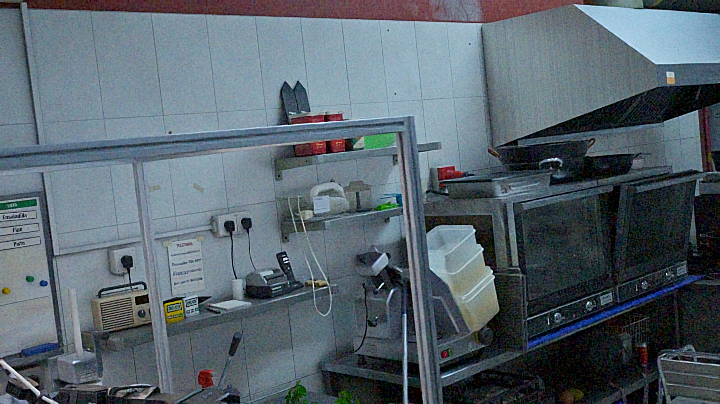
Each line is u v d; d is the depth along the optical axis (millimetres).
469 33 4619
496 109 4683
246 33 3609
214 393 1555
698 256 5554
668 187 4672
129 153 1251
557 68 4368
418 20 4354
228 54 3544
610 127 5275
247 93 3606
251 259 3543
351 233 3995
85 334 3023
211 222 3456
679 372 3875
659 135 6034
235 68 3567
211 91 3483
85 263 3097
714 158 5794
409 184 1646
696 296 4679
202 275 3428
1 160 1134
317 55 3876
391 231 4176
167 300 3069
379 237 4120
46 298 2977
